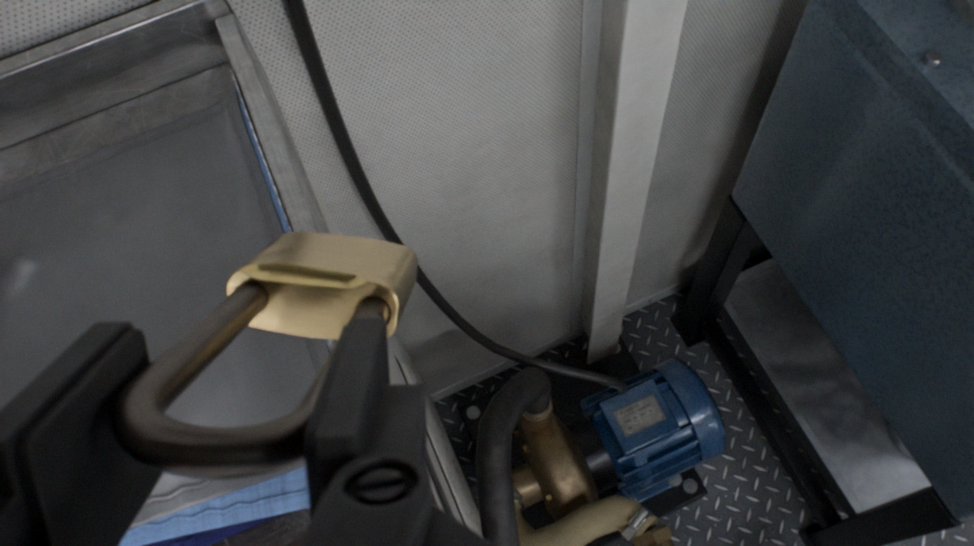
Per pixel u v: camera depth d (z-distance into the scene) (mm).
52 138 457
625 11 516
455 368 1186
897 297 680
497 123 690
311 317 177
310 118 583
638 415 941
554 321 1195
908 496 829
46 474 103
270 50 512
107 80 445
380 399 122
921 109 557
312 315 177
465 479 1107
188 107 458
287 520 350
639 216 806
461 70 609
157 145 443
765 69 809
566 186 843
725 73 782
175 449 109
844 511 1151
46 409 107
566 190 851
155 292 398
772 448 1148
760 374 1159
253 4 476
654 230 1054
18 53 438
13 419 103
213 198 424
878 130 612
